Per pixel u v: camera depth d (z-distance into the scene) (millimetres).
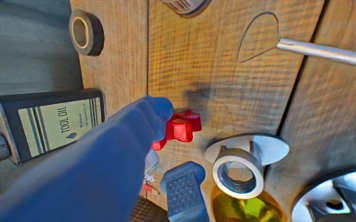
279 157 133
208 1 132
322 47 103
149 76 193
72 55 274
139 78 203
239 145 149
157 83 190
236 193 118
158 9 163
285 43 112
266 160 140
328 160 123
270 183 151
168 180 113
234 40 134
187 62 162
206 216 91
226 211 152
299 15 109
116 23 198
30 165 268
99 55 232
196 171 111
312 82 115
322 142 122
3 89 216
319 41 108
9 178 248
